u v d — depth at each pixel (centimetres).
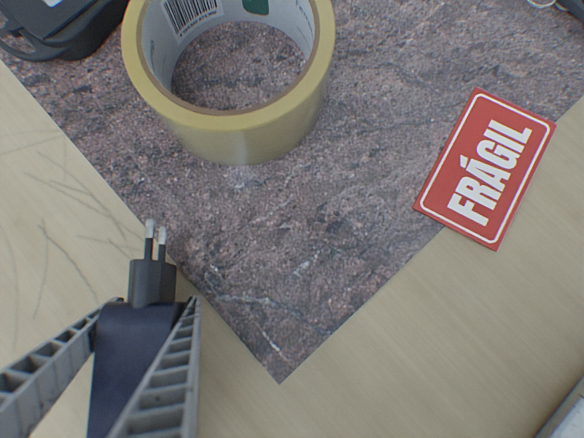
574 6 23.1
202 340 20.9
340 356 20.6
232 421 20.1
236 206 22.1
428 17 24.0
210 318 21.1
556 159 22.3
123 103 23.5
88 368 20.8
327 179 22.2
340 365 20.5
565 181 22.1
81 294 21.5
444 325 20.7
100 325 17.0
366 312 21.0
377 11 24.2
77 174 22.9
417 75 23.3
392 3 24.3
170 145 22.9
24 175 23.0
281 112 18.2
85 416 20.3
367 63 23.6
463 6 24.1
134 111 23.3
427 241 21.4
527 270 21.2
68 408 20.4
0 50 24.3
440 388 20.1
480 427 19.8
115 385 16.6
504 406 19.9
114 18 23.8
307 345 20.5
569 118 22.8
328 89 23.3
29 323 21.3
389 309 21.0
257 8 23.2
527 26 23.7
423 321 20.8
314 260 21.4
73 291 21.6
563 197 21.9
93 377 16.6
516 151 22.2
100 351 16.8
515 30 23.7
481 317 20.8
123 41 19.1
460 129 22.5
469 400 20.0
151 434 10.8
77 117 23.4
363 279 21.1
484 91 22.9
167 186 22.4
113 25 24.0
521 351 20.4
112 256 21.9
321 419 20.0
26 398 13.1
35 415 13.5
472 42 23.6
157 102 18.5
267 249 21.6
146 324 17.0
